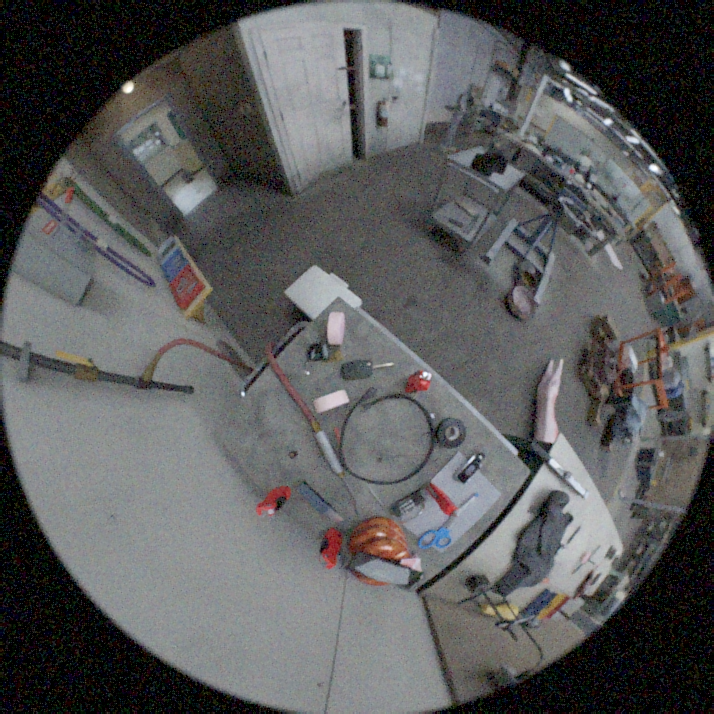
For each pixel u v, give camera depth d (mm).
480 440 396
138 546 87
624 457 1010
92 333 221
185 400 473
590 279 1584
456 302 1521
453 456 391
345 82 770
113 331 309
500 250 1645
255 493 423
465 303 1518
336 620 182
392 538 287
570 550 307
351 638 143
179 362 576
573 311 1482
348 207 1801
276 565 258
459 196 1584
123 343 335
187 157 2001
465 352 1431
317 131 1264
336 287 1246
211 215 1963
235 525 285
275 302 1574
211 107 745
